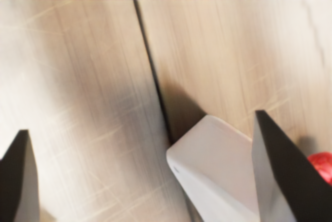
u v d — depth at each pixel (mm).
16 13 276
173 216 358
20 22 279
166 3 310
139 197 342
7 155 110
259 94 358
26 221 106
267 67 355
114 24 301
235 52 340
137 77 317
